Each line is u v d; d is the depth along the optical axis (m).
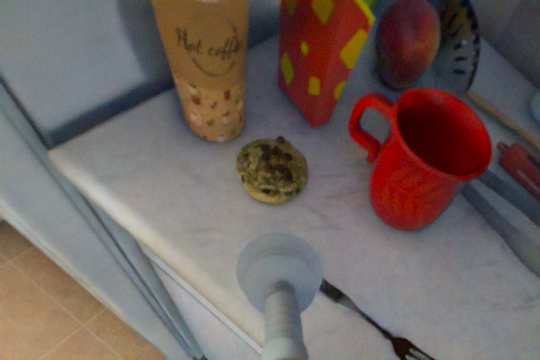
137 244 0.455
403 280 0.322
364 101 0.271
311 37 0.272
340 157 0.342
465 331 0.326
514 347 0.336
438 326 0.319
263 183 0.296
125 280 0.489
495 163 0.404
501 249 0.368
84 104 0.281
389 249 0.328
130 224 0.274
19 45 0.224
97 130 0.282
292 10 0.271
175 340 0.802
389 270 0.321
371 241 0.325
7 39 0.217
